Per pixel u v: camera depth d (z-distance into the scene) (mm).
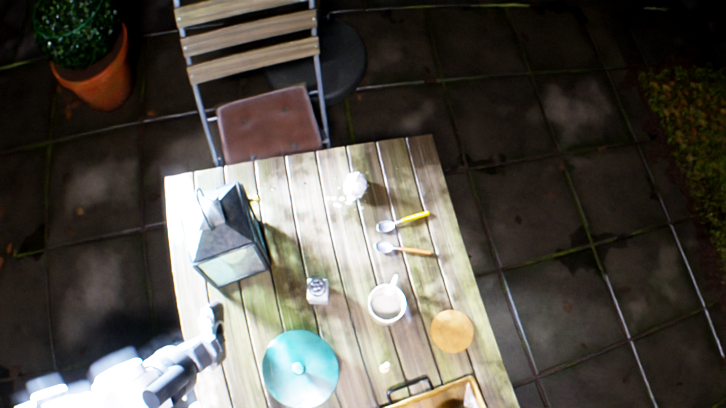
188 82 1671
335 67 1953
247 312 931
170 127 1576
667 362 2197
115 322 1231
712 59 3233
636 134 2655
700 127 2907
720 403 2236
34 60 1298
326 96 1899
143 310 1304
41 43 983
